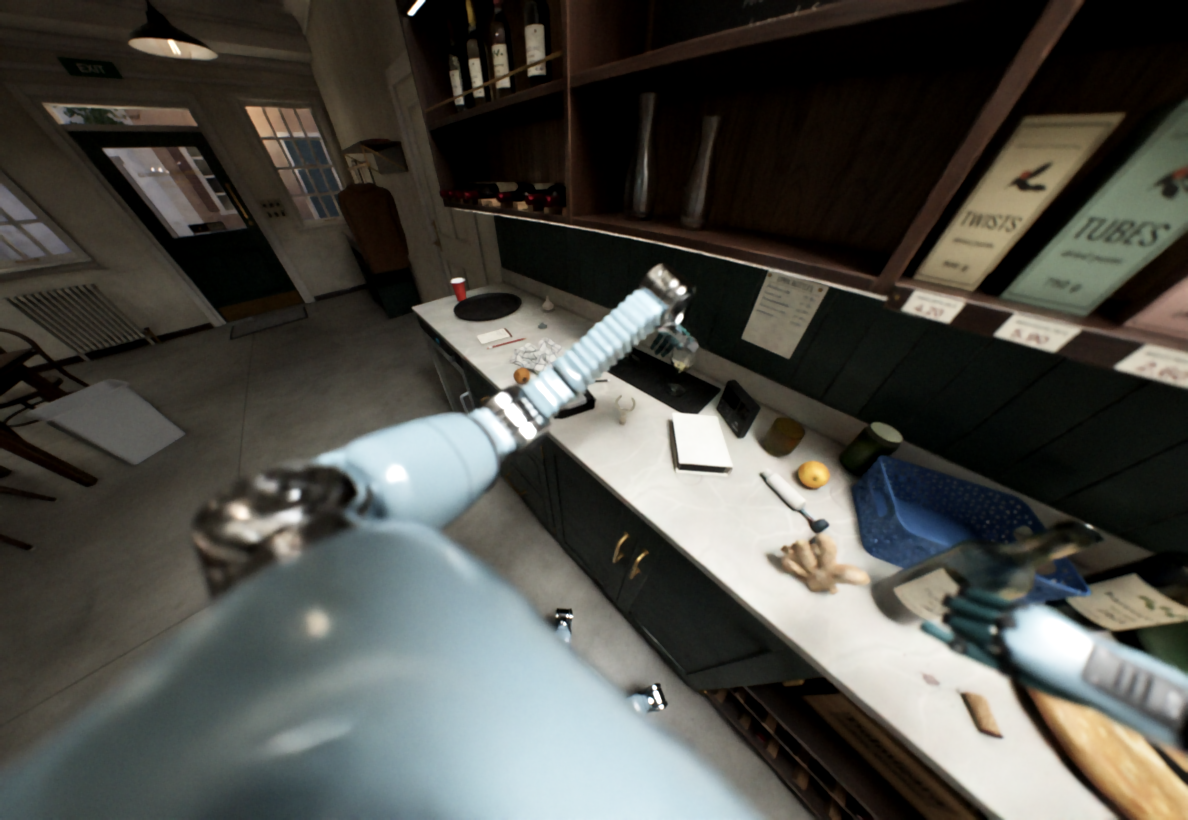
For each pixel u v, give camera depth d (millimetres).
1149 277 347
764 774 840
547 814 64
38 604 1129
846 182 537
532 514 1577
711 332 929
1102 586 381
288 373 2632
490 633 104
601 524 863
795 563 482
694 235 602
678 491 656
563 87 617
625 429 808
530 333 1242
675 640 864
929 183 459
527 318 1361
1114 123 244
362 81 2081
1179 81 283
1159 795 271
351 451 232
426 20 974
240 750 64
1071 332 284
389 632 92
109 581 1217
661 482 676
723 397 825
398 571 115
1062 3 216
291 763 65
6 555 1282
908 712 362
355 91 2284
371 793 68
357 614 95
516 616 120
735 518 602
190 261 3126
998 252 332
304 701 73
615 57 640
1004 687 375
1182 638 398
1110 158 269
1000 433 522
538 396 427
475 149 1306
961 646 220
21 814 55
